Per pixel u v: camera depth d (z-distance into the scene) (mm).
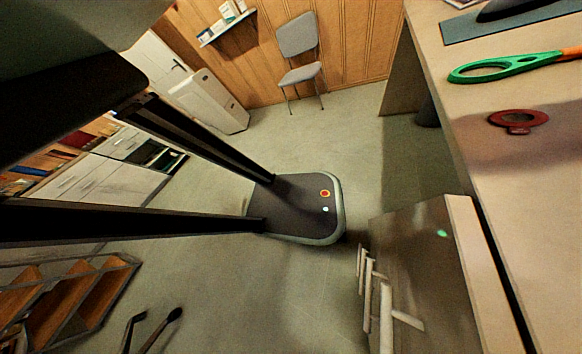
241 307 695
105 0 136
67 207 207
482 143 142
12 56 134
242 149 1661
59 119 191
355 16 1054
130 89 267
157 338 754
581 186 101
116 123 1681
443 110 186
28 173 1178
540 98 148
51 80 188
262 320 634
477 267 98
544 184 109
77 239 211
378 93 1325
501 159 128
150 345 674
